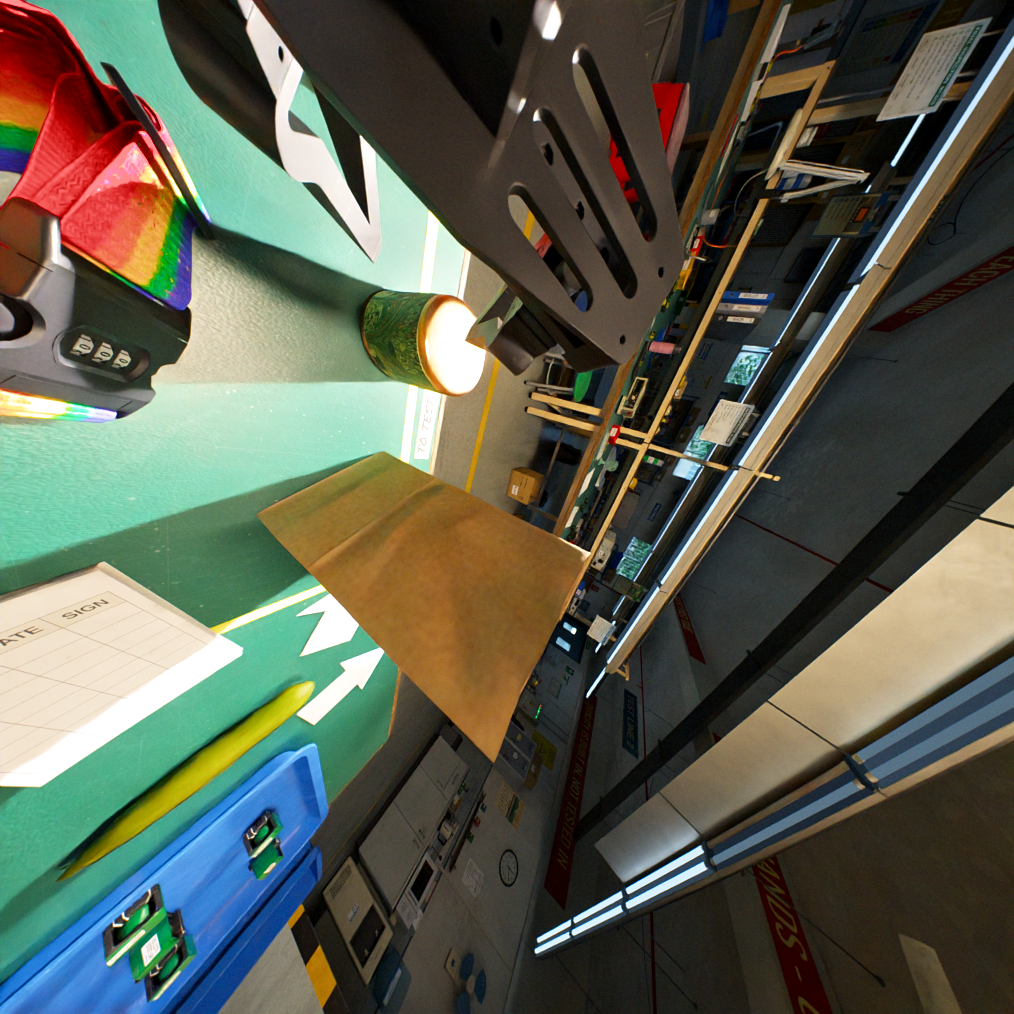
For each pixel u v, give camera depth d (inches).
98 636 5.83
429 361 7.21
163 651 6.98
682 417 238.24
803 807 45.61
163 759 8.35
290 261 6.16
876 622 39.06
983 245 76.98
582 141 2.01
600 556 100.00
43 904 7.15
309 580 10.32
